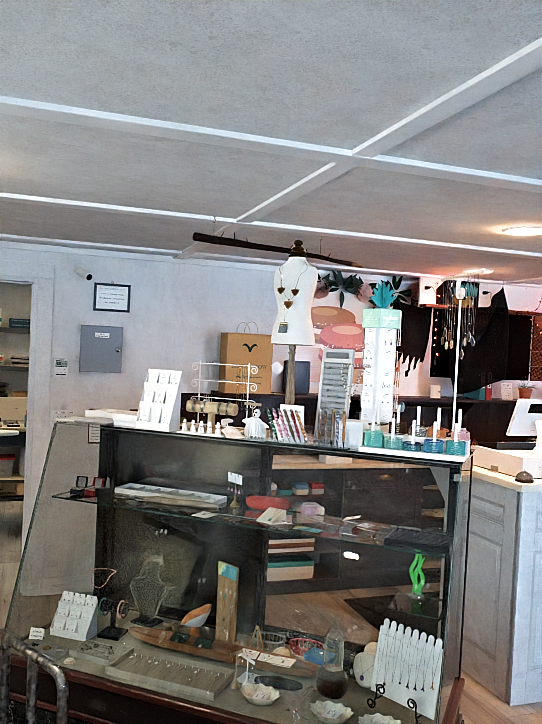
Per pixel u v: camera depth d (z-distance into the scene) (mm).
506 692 3322
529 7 1152
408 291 5053
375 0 1154
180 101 1677
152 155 2167
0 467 7617
